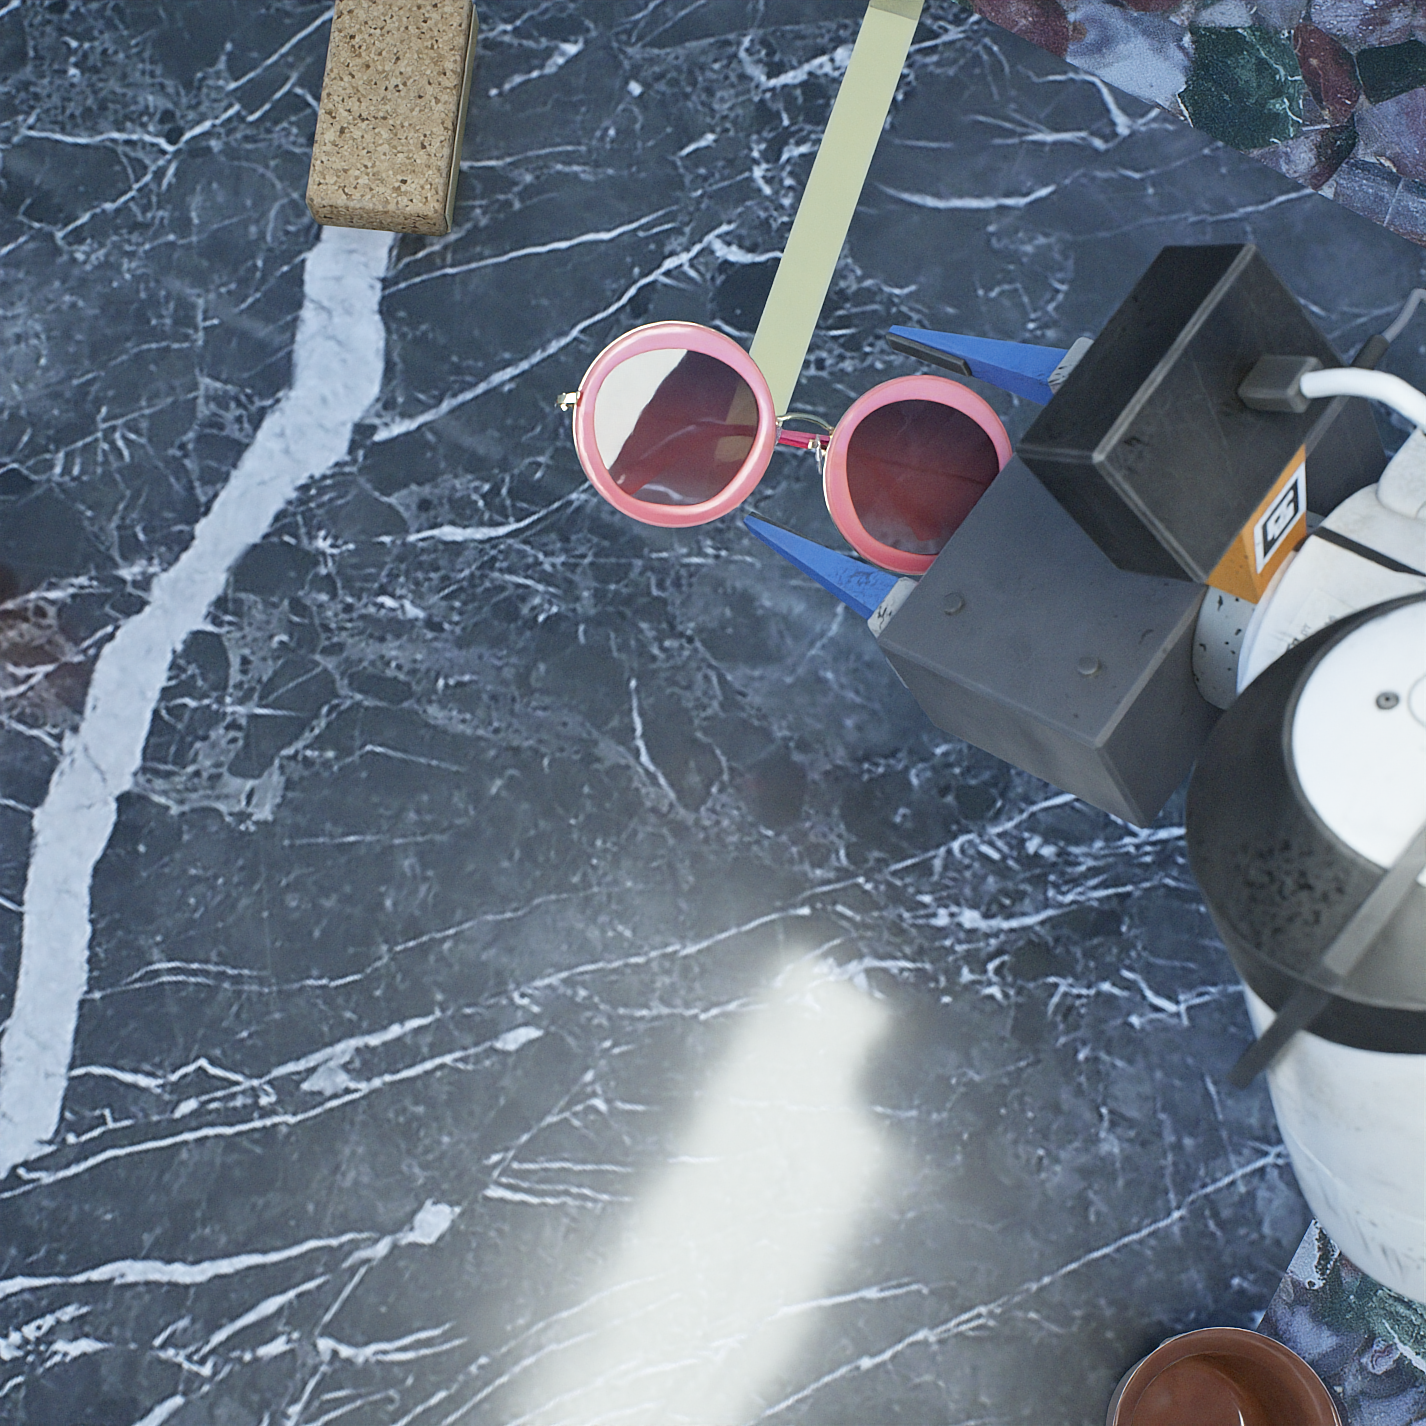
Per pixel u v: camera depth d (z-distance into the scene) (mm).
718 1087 963
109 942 976
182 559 1012
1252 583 552
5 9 1069
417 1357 940
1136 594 584
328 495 1018
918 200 1048
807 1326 942
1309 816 400
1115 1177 955
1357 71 1065
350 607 1007
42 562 1012
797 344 1033
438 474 1020
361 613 1007
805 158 1053
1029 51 1064
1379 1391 940
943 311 1037
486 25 1067
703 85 1061
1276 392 498
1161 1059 965
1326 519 549
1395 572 532
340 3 1037
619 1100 962
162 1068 965
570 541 1014
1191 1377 933
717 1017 969
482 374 1031
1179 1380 933
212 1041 967
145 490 1019
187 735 995
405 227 1035
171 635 1005
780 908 979
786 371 1030
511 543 1014
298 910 979
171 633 1005
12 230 1045
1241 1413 930
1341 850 395
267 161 1053
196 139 1055
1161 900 980
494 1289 945
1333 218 1047
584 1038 967
